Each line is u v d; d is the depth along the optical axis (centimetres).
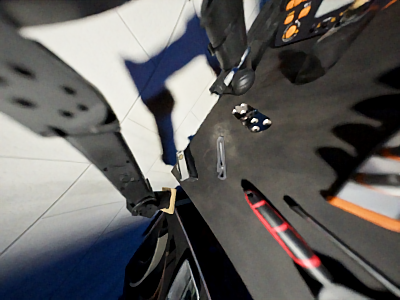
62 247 40.4
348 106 19.3
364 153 16.8
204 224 86.3
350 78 20.8
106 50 23.3
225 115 33.8
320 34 26.9
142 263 49.4
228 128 30.9
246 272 18.5
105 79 24.6
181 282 39.6
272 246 17.6
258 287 17.5
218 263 73.2
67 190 31.5
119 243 59.9
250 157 23.9
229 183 24.5
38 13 9.7
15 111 8.6
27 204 29.1
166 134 42.5
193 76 37.6
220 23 17.1
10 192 26.7
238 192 22.6
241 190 22.4
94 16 11.8
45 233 34.9
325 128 19.4
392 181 12.9
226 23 17.2
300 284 15.9
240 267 19.0
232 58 21.4
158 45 27.7
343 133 18.3
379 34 21.8
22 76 8.2
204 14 17.6
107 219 45.7
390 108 17.6
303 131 20.6
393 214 14.3
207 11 17.4
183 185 33.2
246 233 19.7
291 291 16.1
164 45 28.4
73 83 9.1
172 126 42.4
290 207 17.1
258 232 18.9
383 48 20.8
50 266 41.8
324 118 20.0
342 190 15.9
